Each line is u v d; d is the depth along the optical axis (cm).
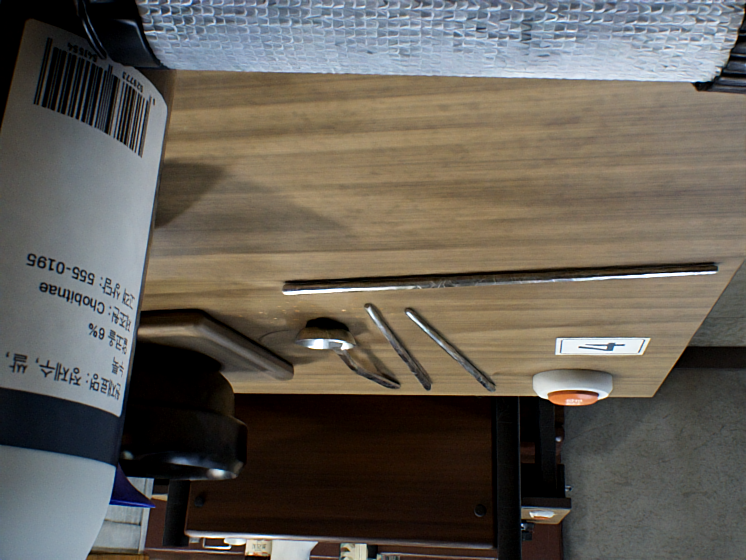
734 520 300.8
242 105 28.0
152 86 20.8
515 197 33.9
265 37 16.9
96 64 19.2
